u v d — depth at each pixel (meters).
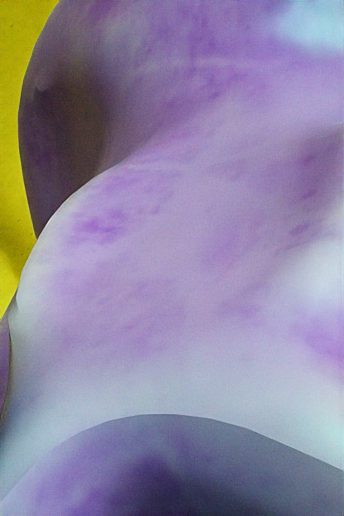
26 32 0.279
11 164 0.297
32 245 0.308
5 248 0.310
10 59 0.282
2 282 0.315
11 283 0.315
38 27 0.278
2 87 0.286
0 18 0.277
